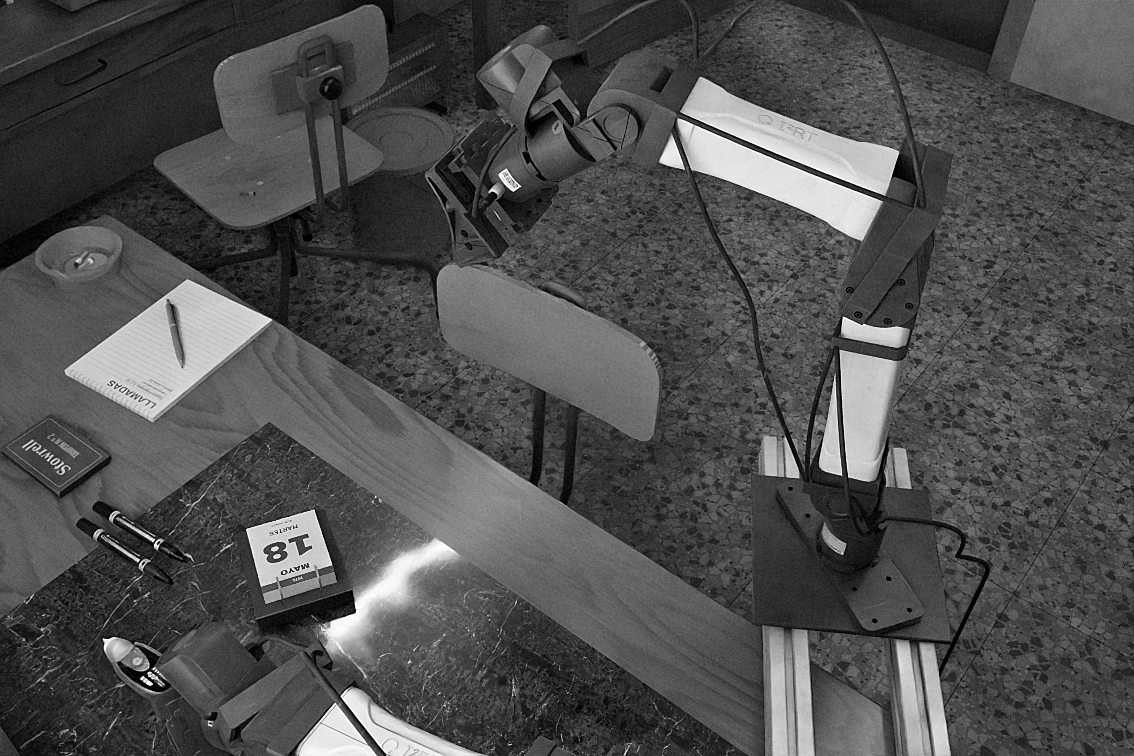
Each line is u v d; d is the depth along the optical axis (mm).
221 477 1315
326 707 811
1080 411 2466
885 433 1051
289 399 1408
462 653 1155
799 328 2643
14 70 2039
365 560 1235
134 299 1537
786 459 1298
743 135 885
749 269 2795
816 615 1141
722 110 892
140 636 1162
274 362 1455
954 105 3362
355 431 1372
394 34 3087
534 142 967
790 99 3369
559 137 946
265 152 2322
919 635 1126
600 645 1165
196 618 1179
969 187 3062
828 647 2033
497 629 1176
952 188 3057
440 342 2587
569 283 2744
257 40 3167
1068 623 2078
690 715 1110
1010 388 2513
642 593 1212
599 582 1221
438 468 1332
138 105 2953
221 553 1238
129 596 1196
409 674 1136
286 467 1328
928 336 2631
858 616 1129
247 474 1319
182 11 2308
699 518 2237
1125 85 3255
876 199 867
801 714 1069
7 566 1222
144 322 1493
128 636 1162
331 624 1176
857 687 1976
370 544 1250
